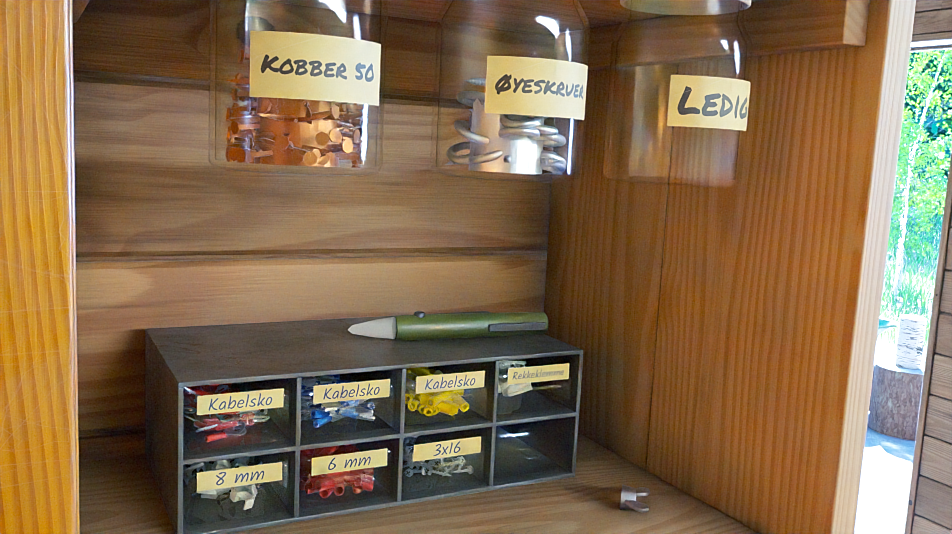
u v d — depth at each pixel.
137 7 0.579
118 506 0.533
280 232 0.646
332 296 0.673
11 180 0.257
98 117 0.578
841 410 0.486
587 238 0.700
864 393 0.489
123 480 0.572
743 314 0.551
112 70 0.580
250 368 0.514
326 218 0.661
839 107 0.483
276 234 0.645
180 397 0.480
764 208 0.533
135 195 0.595
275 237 0.645
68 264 0.267
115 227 0.592
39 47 0.255
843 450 0.488
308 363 0.532
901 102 0.469
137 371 0.613
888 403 5.115
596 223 0.689
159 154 0.599
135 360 0.611
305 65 0.335
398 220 0.689
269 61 0.334
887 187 0.473
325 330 0.625
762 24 0.508
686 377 0.599
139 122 0.590
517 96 0.383
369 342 0.595
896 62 0.462
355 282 0.680
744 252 0.549
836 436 0.489
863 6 0.462
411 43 0.673
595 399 0.695
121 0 0.574
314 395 0.518
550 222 0.749
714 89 0.432
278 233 0.645
